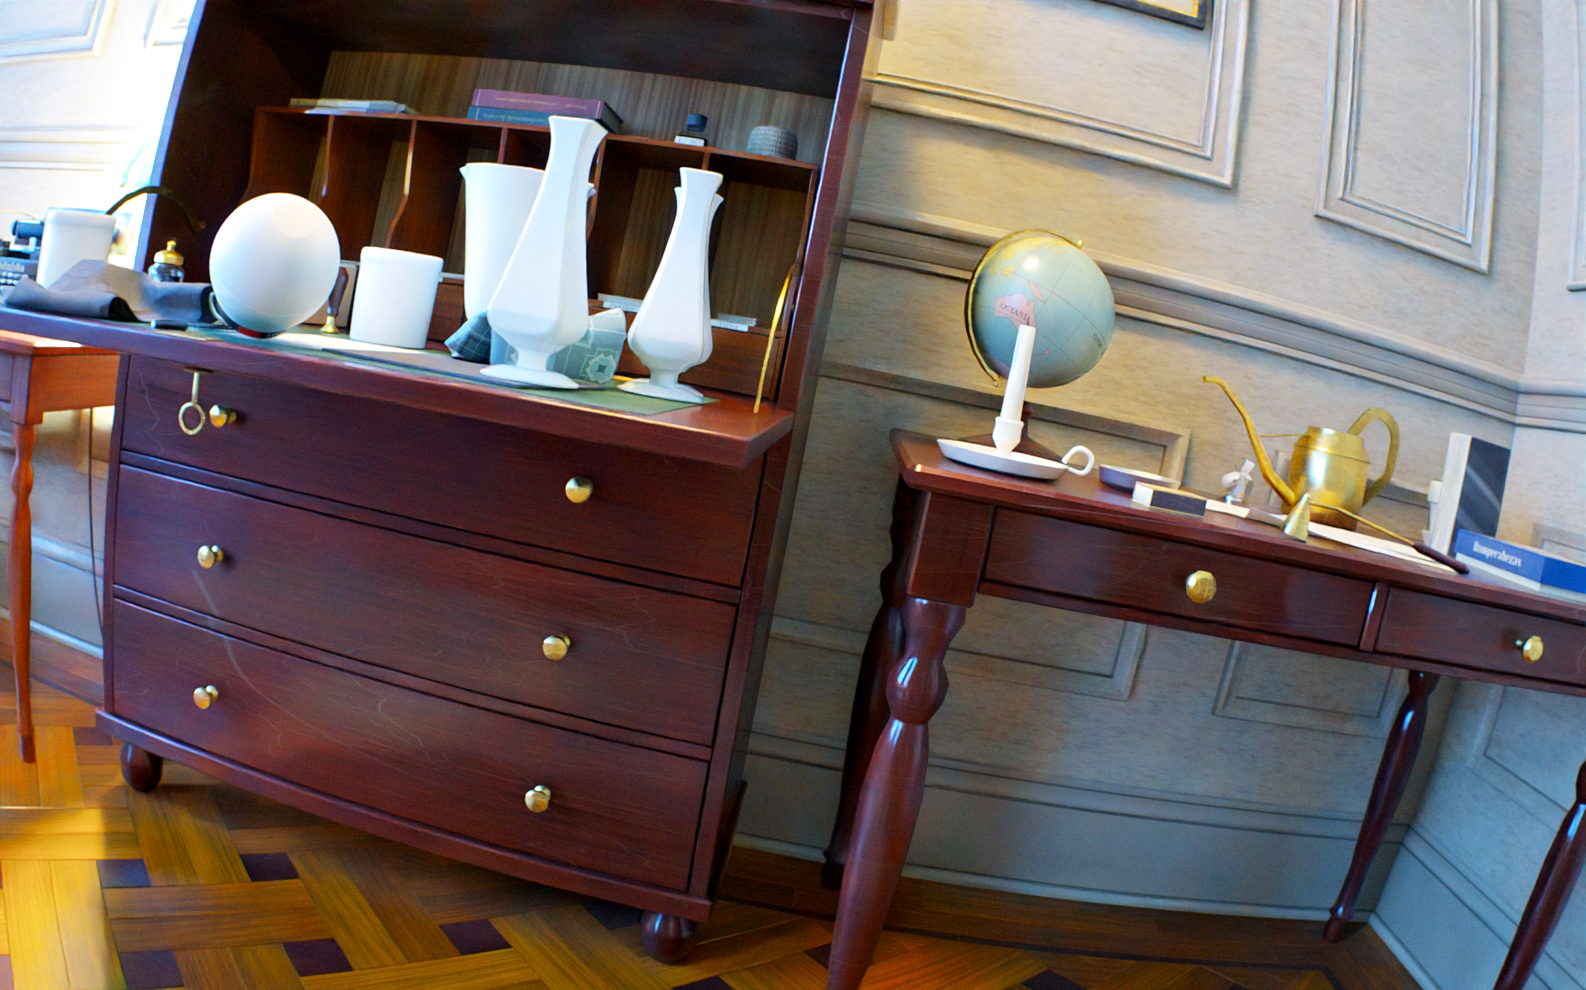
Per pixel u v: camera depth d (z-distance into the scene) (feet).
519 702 4.129
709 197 3.144
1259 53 5.054
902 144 5.255
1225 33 5.030
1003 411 3.591
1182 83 5.111
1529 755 4.447
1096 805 5.531
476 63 5.109
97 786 4.304
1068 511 3.142
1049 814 5.561
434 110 5.152
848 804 5.259
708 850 4.141
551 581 4.038
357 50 5.094
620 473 3.972
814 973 4.450
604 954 4.275
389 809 4.212
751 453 2.470
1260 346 5.221
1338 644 3.239
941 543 3.259
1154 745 5.546
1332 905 5.536
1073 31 5.118
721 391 4.504
